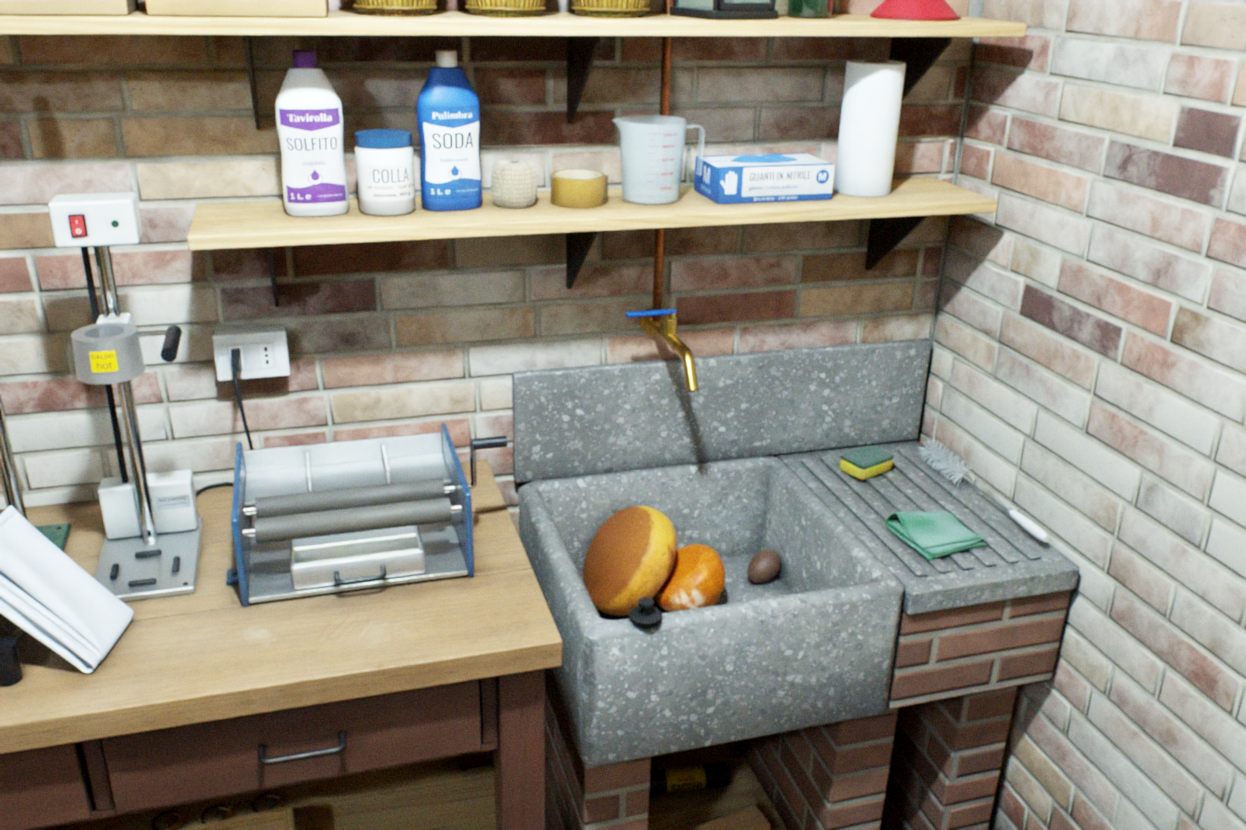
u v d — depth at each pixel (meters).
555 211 1.788
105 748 1.460
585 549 2.185
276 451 1.826
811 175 1.891
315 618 1.605
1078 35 1.808
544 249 1.992
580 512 2.148
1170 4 1.611
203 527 1.845
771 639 1.757
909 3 1.836
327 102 1.655
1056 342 1.928
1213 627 1.641
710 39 1.928
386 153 1.686
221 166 1.780
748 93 1.985
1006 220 2.032
